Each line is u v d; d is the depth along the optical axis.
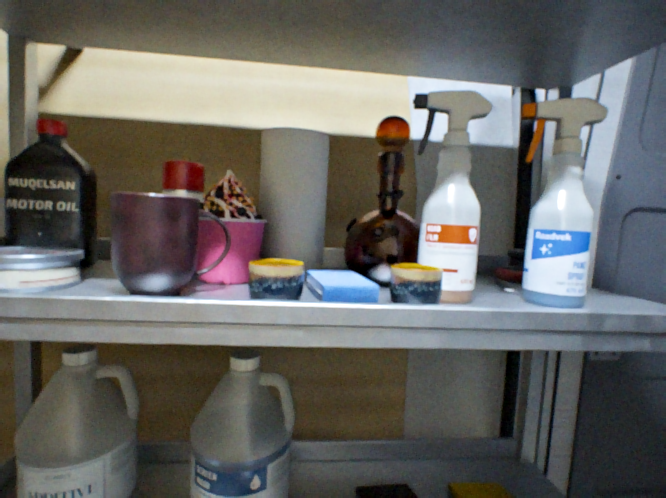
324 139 0.554
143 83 0.784
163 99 0.795
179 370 0.871
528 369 0.740
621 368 0.985
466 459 0.753
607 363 0.979
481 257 0.721
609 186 0.933
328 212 0.871
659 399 1.020
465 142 0.434
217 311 0.304
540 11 0.457
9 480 0.623
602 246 0.946
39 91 0.770
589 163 0.934
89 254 0.564
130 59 0.772
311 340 0.316
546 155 0.713
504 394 0.923
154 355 0.862
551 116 0.448
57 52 0.757
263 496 0.483
